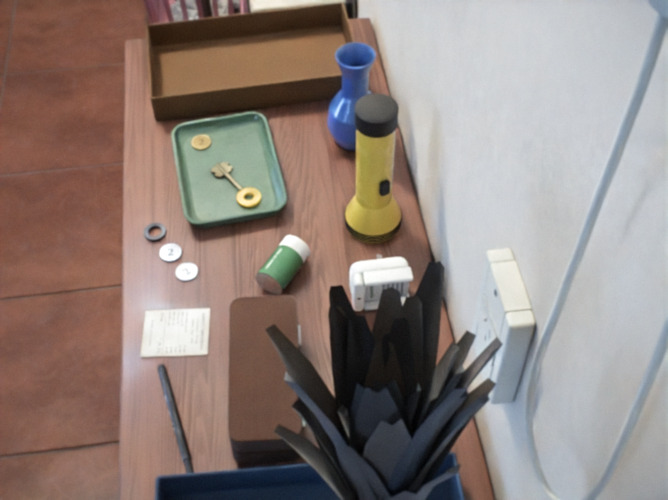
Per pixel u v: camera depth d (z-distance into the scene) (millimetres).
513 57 630
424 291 525
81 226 2097
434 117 925
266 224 1044
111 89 2395
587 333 544
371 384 530
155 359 932
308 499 831
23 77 2430
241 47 1240
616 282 489
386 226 1010
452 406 471
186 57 1228
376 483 515
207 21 1225
